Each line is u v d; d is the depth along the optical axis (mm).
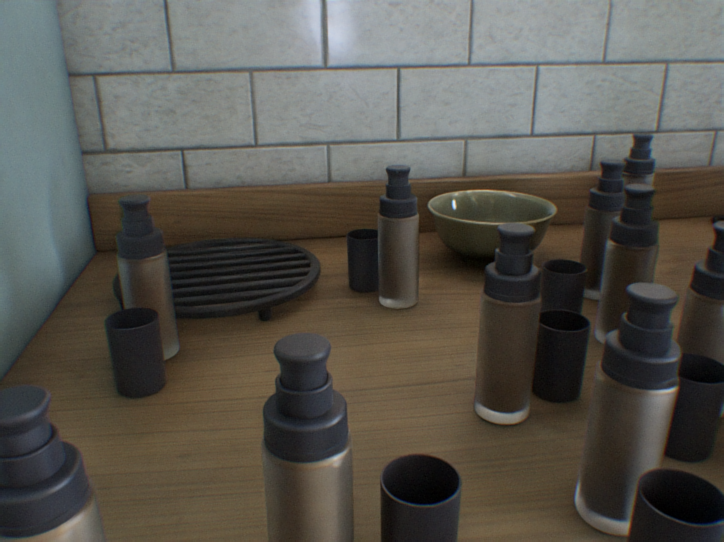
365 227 689
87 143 632
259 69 630
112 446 346
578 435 350
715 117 721
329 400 215
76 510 190
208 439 351
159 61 614
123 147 639
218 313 474
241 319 497
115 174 647
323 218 678
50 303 520
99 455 339
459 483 243
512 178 693
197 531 286
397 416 370
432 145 685
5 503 177
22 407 178
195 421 368
